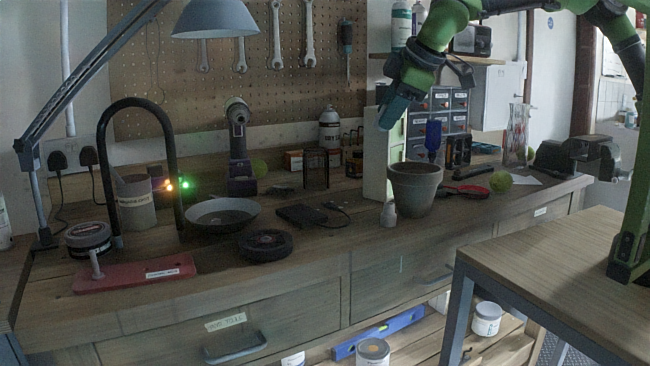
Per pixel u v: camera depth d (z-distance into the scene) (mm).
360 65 1201
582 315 491
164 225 729
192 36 584
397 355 1274
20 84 734
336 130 1125
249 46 1002
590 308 505
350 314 716
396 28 1135
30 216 816
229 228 671
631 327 443
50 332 401
